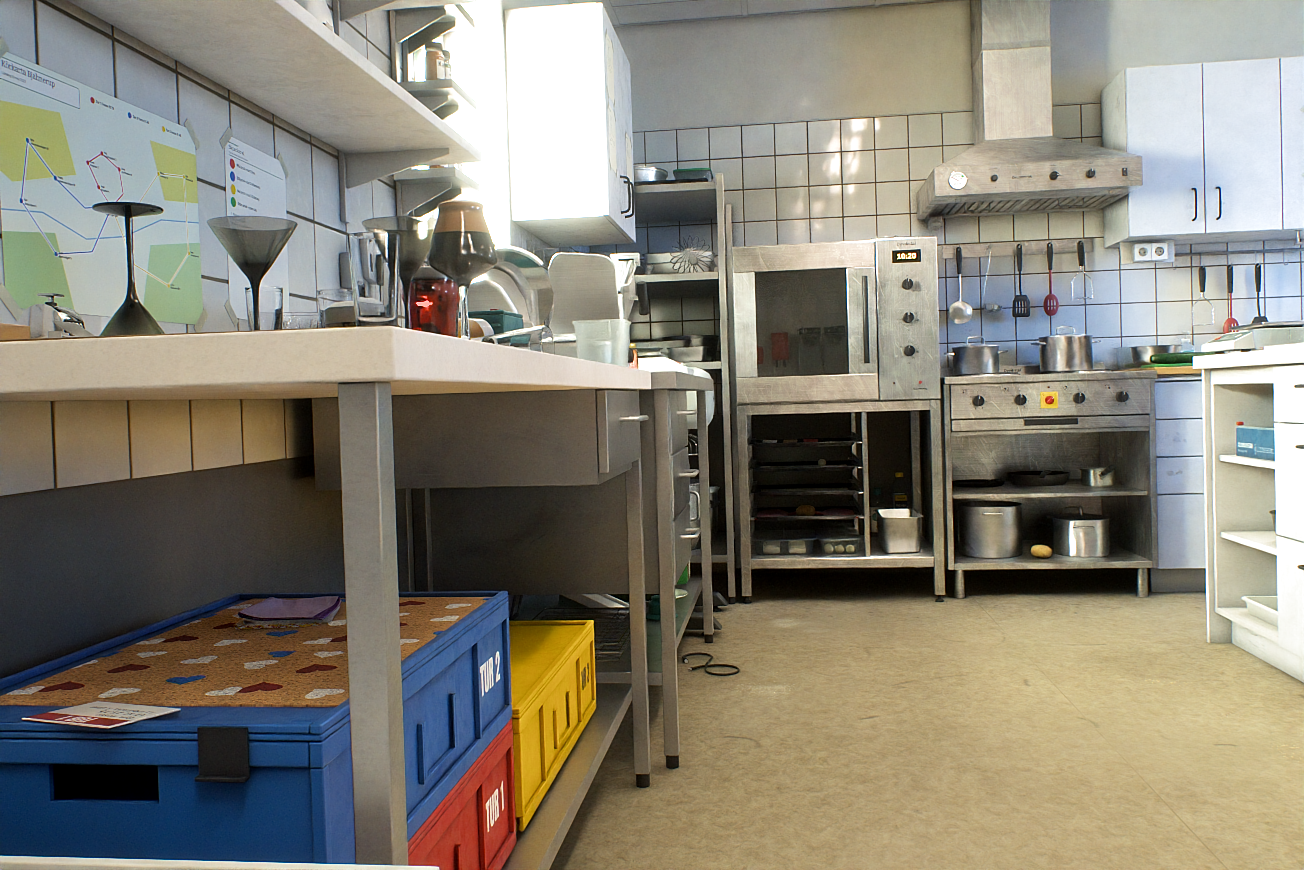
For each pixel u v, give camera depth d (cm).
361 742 81.8
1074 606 402.6
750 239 495.4
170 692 100.8
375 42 238.2
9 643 121.4
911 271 414.8
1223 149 435.6
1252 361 298.4
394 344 78.4
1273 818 202.8
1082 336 449.3
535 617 277.0
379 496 81.1
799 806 215.9
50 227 129.7
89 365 81.2
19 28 125.5
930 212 468.2
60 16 132.8
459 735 125.4
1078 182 421.0
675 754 239.8
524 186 353.9
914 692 294.7
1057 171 421.9
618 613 279.0
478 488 247.5
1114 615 384.8
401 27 247.3
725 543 460.3
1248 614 326.3
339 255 215.3
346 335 78.6
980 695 289.9
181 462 156.7
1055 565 417.1
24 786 91.2
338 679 103.7
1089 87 475.2
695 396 380.5
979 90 464.4
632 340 472.7
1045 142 445.1
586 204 351.5
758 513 452.1
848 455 492.5
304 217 200.1
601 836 204.1
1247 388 334.7
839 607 414.4
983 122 457.5
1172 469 417.6
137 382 80.8
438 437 188.8
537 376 123.9
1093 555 426.2
